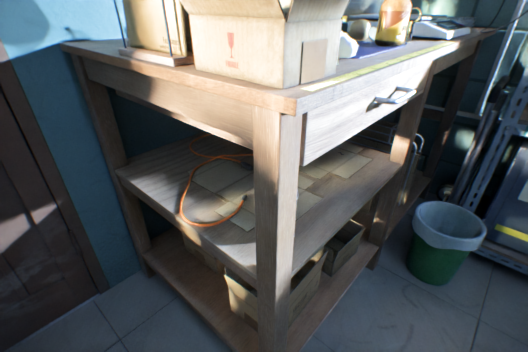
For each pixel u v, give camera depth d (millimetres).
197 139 998
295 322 784
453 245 901
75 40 698
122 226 974
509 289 1029
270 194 382
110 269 998
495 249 1060
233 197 700
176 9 399
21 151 696
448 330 899
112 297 995
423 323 918
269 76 313
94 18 711
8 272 776
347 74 377
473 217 990
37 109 689
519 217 986
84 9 690
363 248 1022
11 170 695
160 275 961
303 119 364
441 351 844
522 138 1023
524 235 997
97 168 844
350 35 709
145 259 987
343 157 884
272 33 289
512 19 1080
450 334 888
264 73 317
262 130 344
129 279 1061
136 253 1058
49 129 722
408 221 1349
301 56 312
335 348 851
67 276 893
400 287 1034
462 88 1203
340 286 884
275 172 358
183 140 996
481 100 1239
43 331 892
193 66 423
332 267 890
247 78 338
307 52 315
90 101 718
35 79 667
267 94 300
